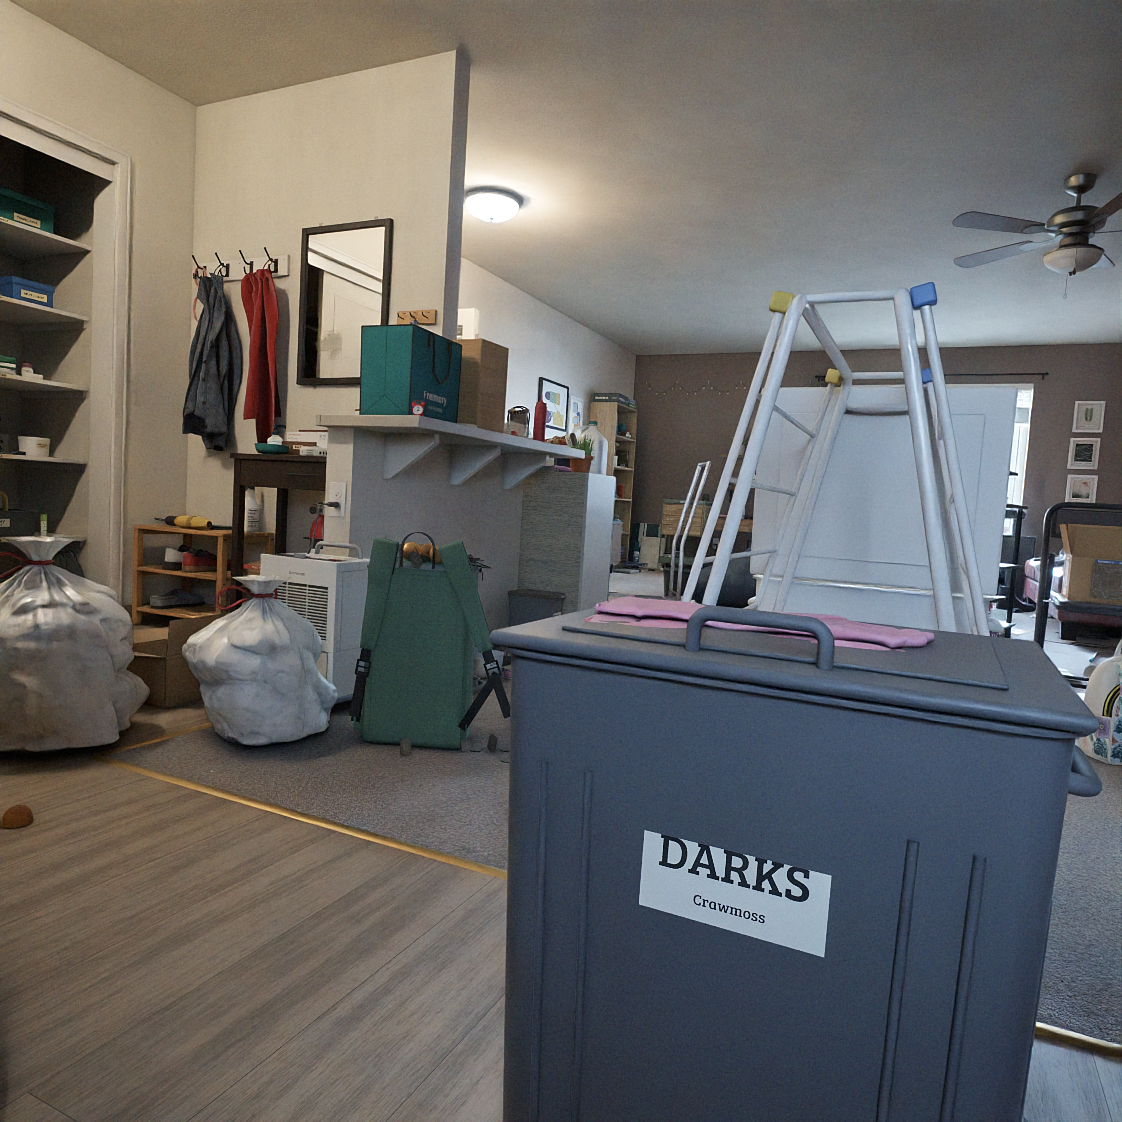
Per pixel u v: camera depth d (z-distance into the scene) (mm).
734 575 5499
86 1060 924
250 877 1378
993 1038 529
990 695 529
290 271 3592
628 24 2945
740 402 8819
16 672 1808
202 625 2449
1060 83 3161
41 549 1944
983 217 3888
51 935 1169
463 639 2108
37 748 1857
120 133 3471
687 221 4913
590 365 8167
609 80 3341
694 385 9032
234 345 3709
